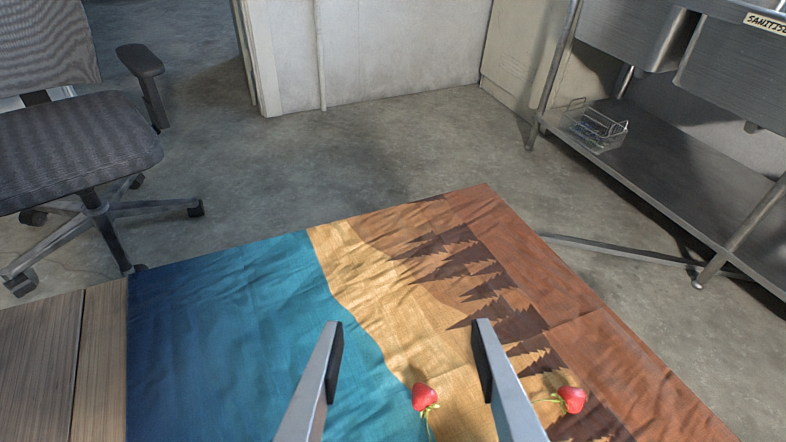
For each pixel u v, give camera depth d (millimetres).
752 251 1445
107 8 3730
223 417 428
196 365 469
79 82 1450
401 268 588
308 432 116
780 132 1243
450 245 626
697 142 1986
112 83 2646
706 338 1422
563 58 2100
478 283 574
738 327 1462
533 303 552
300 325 513
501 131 2404
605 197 1983
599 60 2185
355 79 2493
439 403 448
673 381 478
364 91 2568
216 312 521
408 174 2054
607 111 2186
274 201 1860
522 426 116
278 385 455
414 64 2592
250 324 511
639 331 1432
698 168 1819
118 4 3827
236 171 2013
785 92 1205
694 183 1734
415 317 528
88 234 1662
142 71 1284
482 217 676
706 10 1298
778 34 1154
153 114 1472
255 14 2041
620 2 1589
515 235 648
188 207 1687
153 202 1638
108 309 520
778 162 1761
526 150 2263
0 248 1588
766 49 1218
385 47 2441
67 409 429
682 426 441
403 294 554
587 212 1895
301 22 2163
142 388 447
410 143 2267
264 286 555
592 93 2328
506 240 639
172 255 1598
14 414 423
